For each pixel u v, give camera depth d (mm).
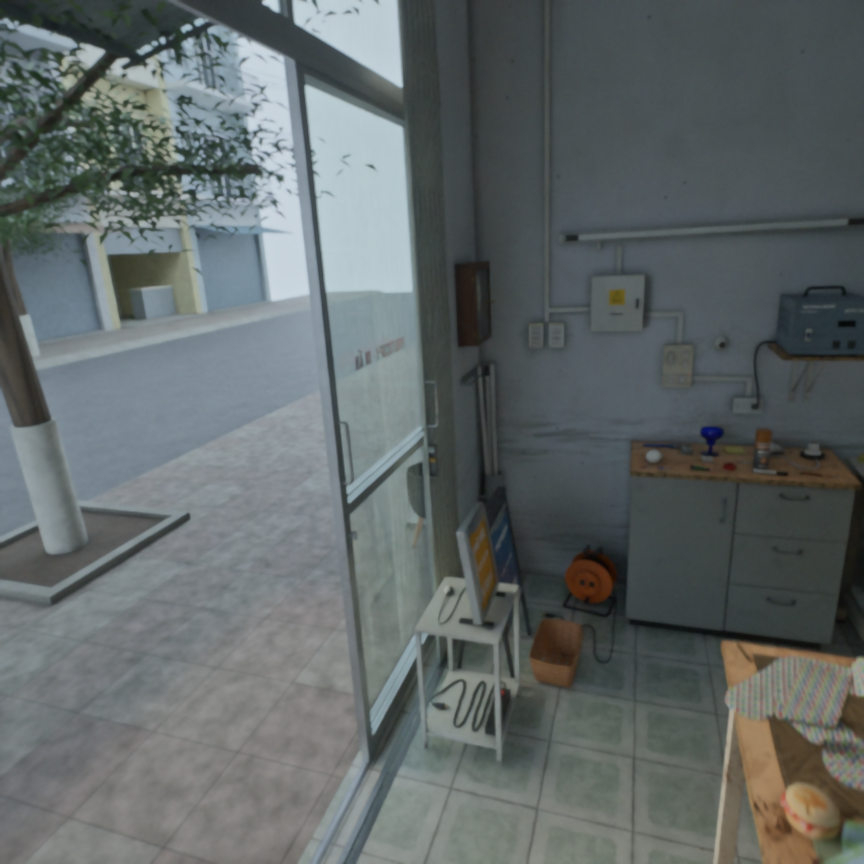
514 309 3036
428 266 2339
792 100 2441
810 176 2496
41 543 4151
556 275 2925
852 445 2740
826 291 2597
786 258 2607
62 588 3477
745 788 2049
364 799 2089
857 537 2736
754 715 1236
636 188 2708
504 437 3254
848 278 2559
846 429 2729
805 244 2571
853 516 2715
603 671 2639
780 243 2598
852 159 2436
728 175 2585
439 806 2047
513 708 2459
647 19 2513
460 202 2723
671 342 2852
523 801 2048
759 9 2389
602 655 2740
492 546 2451
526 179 2841
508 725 2374
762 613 2667
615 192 2739
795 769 1110
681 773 2119
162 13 3100
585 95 2664
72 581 3548
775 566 2589
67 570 3761
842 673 1336
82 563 3838
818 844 973
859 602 2712
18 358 3630
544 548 3374
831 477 2456
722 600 2704
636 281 2735
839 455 2769
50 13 2865
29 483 3836
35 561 3900
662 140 2623
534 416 3167
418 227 2205
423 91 2209
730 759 1473
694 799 2020
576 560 3171
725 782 1497
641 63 2564
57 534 3940
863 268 2532
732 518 2585
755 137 2516
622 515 3176
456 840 1927
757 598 2654
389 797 2092
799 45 2383
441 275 2487
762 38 2413
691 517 2639
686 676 2581
